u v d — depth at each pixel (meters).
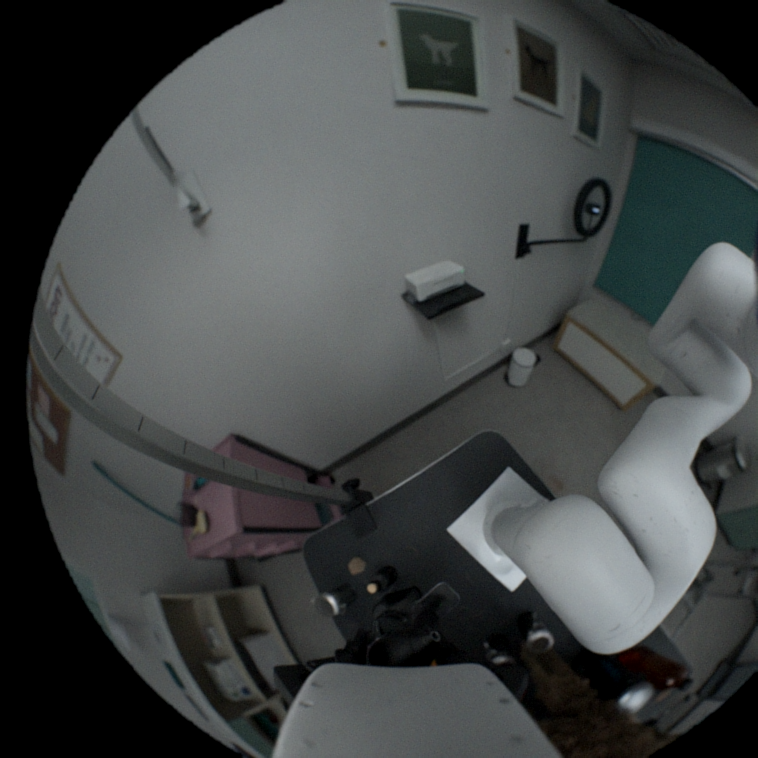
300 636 0.567
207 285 0.278
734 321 0.063
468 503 0.403
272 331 0.490
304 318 0.536
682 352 0.149
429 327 0.899
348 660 0.051
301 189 0.285
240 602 0.560
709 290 0.075
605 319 1.282
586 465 1.140
